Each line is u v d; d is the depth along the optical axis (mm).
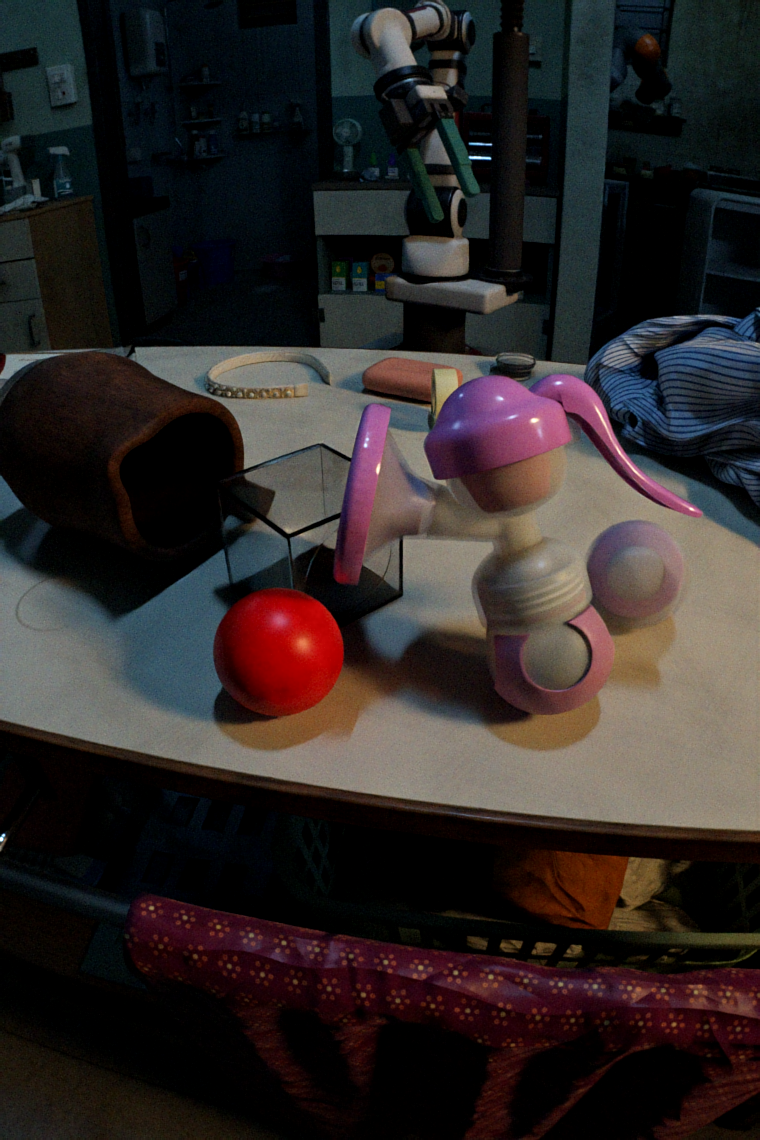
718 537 479
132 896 833
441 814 300
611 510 510
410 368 691
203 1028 418
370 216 1970
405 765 323
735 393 498
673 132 3383
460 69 864
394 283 1024
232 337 3399
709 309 2603
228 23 3810
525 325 2087
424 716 348
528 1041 307
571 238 1822
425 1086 460
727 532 484
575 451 591
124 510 380
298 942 330
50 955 760
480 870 755
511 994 305
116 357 443
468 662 379
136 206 3041
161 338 1867
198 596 431
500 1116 413
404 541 478
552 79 1865
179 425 476
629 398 610
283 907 832
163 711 351
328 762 325
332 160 2163
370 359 795
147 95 3619
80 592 436
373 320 2174
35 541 488
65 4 1926
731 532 484
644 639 391
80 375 412
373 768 321
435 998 310
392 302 2127
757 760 313
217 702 357
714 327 575
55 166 2304
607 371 635
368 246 2217
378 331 2194
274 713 327
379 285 2153
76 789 886
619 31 2501
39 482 411
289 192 4520
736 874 759
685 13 2979
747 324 554
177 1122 721
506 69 808
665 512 507
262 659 310
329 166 2176
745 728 331
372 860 872
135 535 395
